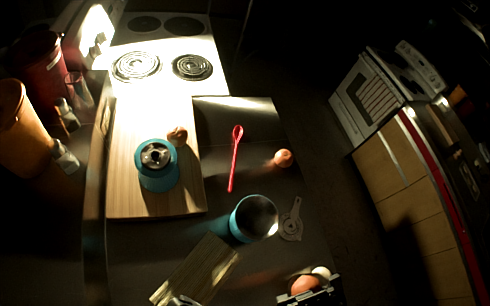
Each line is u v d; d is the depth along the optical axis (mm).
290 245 525
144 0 2664
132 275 383
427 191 1104
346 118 2118
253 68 2560
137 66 806
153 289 377
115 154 527
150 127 612
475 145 1045
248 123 774
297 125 2125
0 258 191
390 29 3371
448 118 1323
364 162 1743
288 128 2067
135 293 357
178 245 464
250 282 440
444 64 4877
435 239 953
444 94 1428
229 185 602
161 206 478
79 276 250
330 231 1467
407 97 1428
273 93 2350
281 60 2856
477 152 1020
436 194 1026
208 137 694
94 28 608
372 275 1247
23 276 196
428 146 1142
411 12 3054
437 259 885
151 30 1009
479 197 870
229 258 465
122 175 498
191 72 858
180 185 526
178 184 527
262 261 483
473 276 572
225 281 431
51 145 299
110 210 433
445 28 3856
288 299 249
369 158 1687
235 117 777
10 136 231
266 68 2632
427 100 1498
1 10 1540
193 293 390
